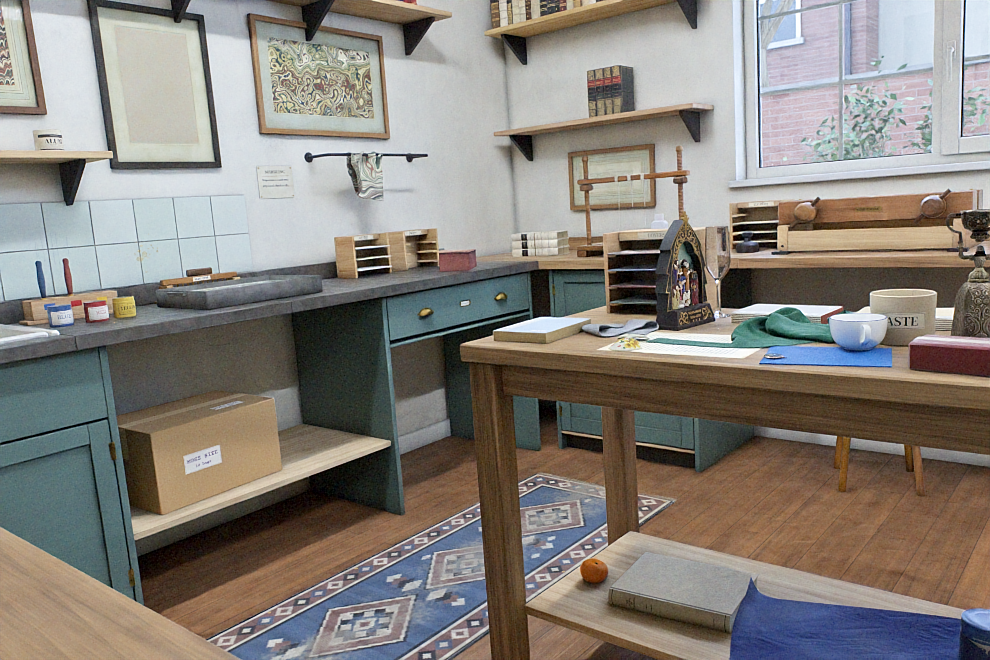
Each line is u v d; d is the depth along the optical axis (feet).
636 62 12.652
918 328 4.629
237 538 9.733
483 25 13.772
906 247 9.183
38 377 6.713
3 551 2.707
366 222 11.942
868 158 11.155
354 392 10.286
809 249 9.885
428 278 10.143
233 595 8.243
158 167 9.352
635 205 13.004
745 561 6.629
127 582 7.389
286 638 7.288
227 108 10.081
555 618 5.977
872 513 9.161
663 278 5.763
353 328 10.088
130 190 9.178
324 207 11.327
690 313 5.855
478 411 5.885
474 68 13.645
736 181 11.834
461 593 7.909
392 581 8.271
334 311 10.275
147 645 2.027
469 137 13.629
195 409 8.678
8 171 8.197
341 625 7.452
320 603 7.906
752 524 9.091
